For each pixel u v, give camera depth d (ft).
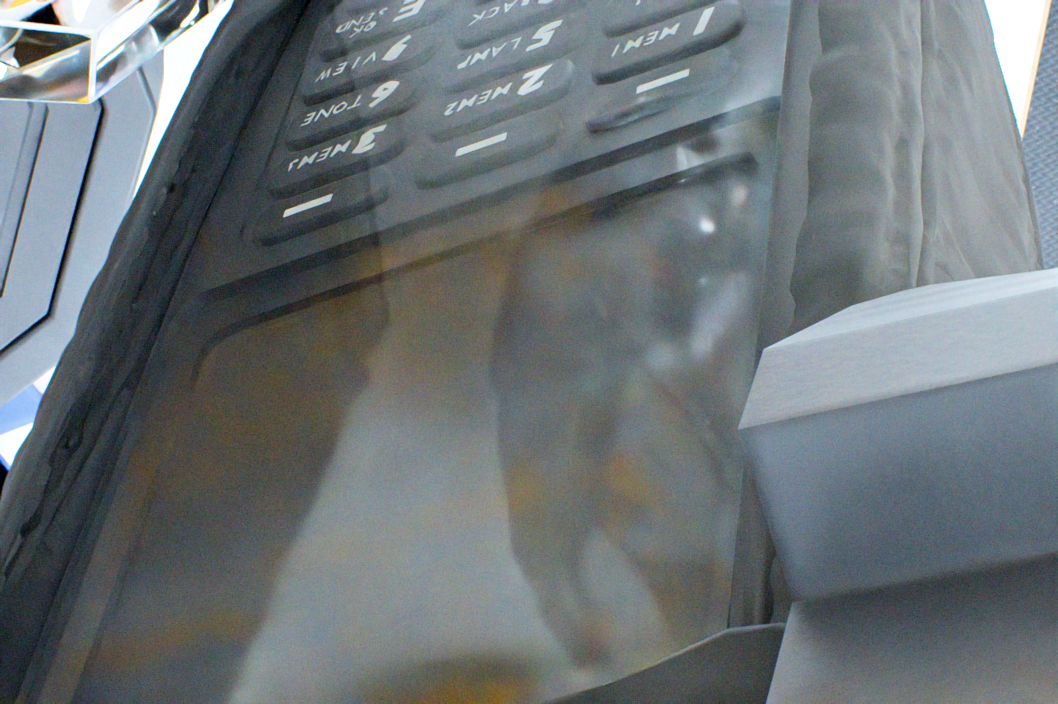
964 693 0.268
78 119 0.908
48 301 0.957
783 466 0.290
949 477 0.287
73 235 0.939
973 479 0.287
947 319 0.299
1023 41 1.132
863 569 0.293
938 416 0.285
